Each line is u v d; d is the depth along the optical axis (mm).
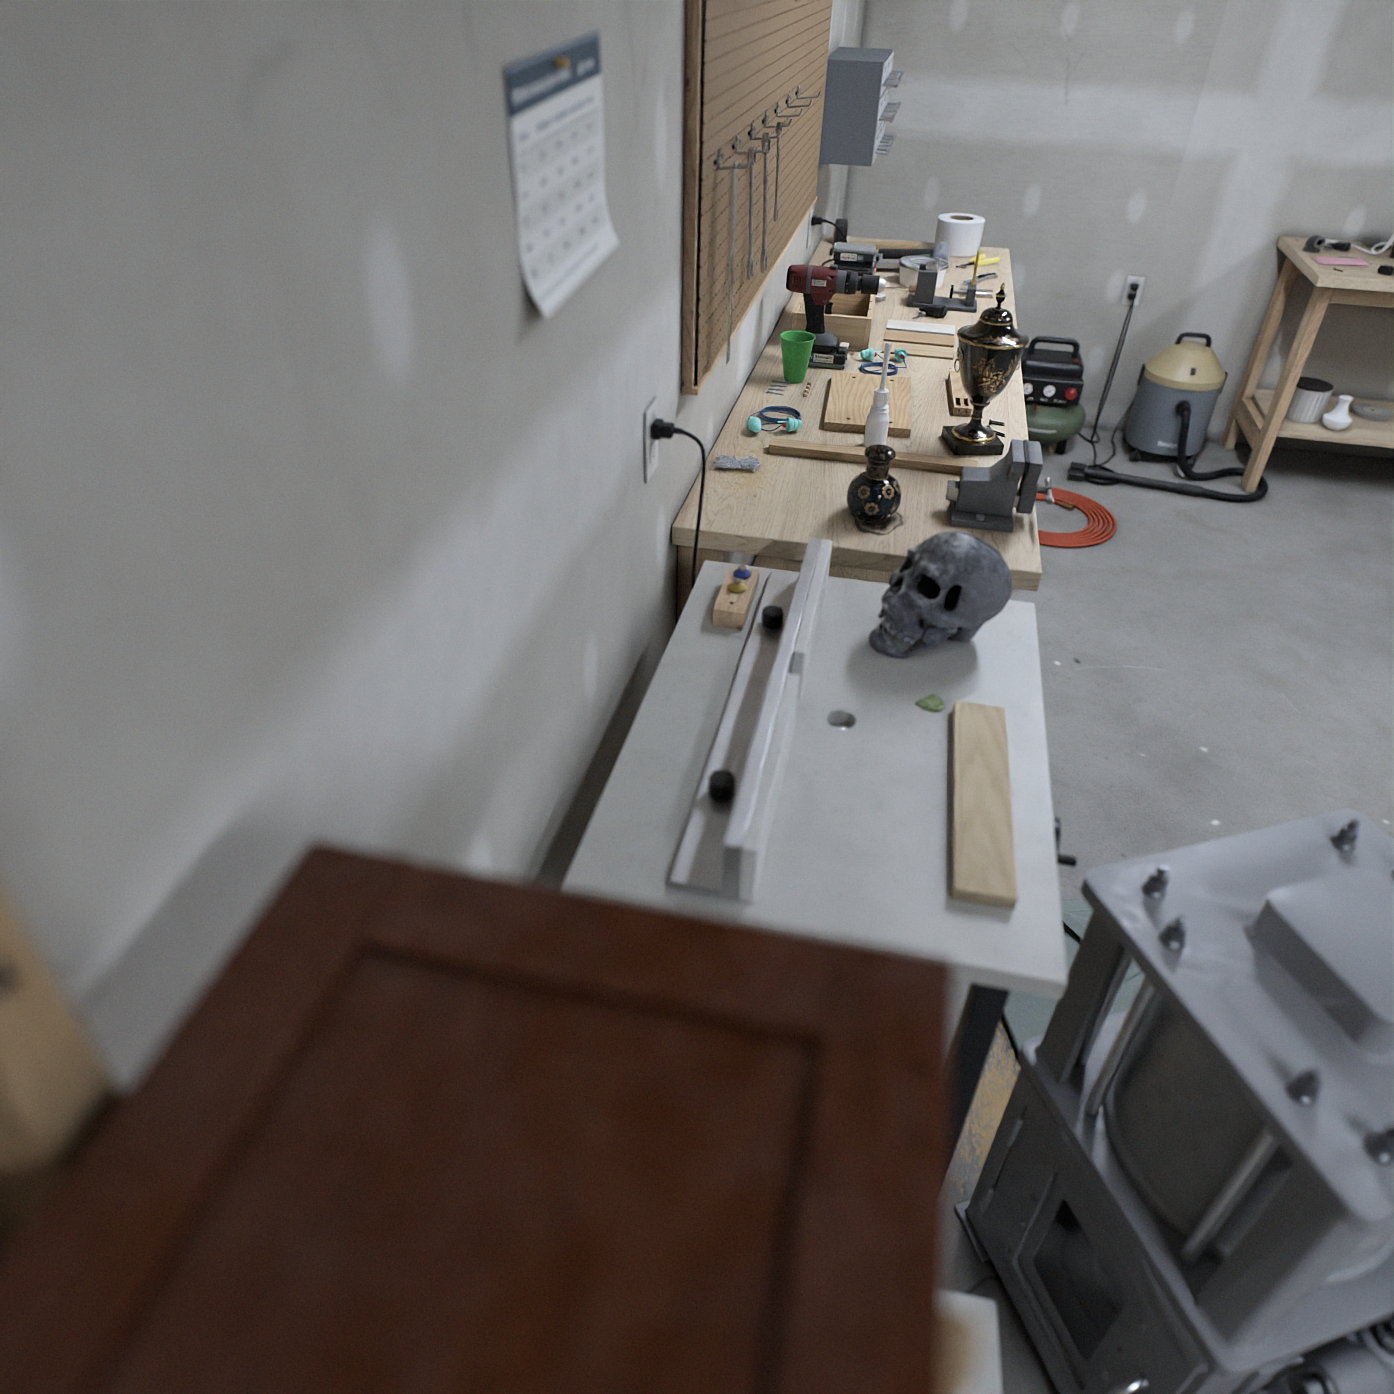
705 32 1523
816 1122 418
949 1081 434
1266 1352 1136
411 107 726
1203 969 1119
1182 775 2673
